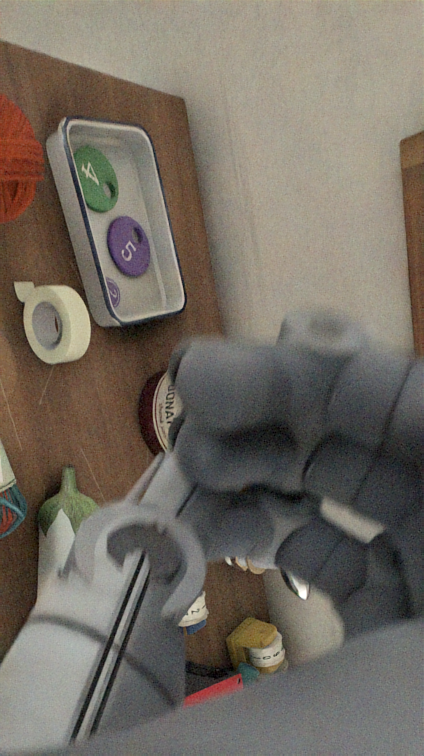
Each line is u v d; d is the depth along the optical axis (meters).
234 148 0.601
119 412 0.544
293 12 0.527
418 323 0.530
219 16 0.566
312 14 0.518
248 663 0.694
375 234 0.548
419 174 0.490
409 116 0.500
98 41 0.653
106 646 0.081
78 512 0.452
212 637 0.670
